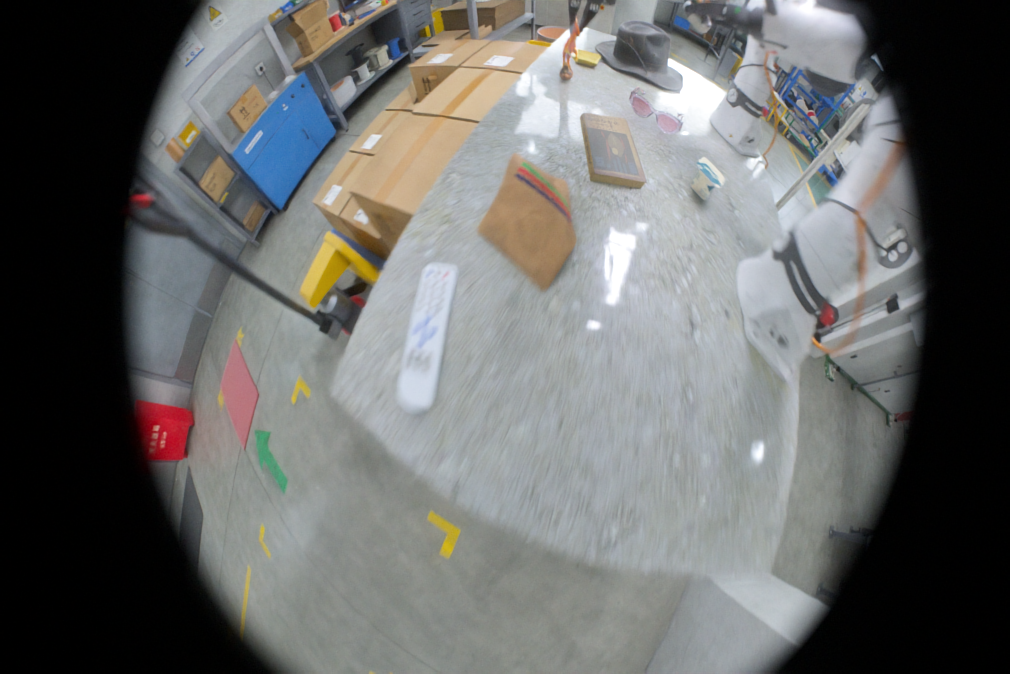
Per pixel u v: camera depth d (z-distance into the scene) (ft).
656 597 1.933
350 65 6.107
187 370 2.534
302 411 2.987
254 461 2.448
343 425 2.980
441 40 3.788
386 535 2.406
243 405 2.823
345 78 5.407
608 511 0.735
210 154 2.455
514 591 2.177
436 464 0.816
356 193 1.840
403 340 0.993
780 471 0.651
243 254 4.398
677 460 0.780
